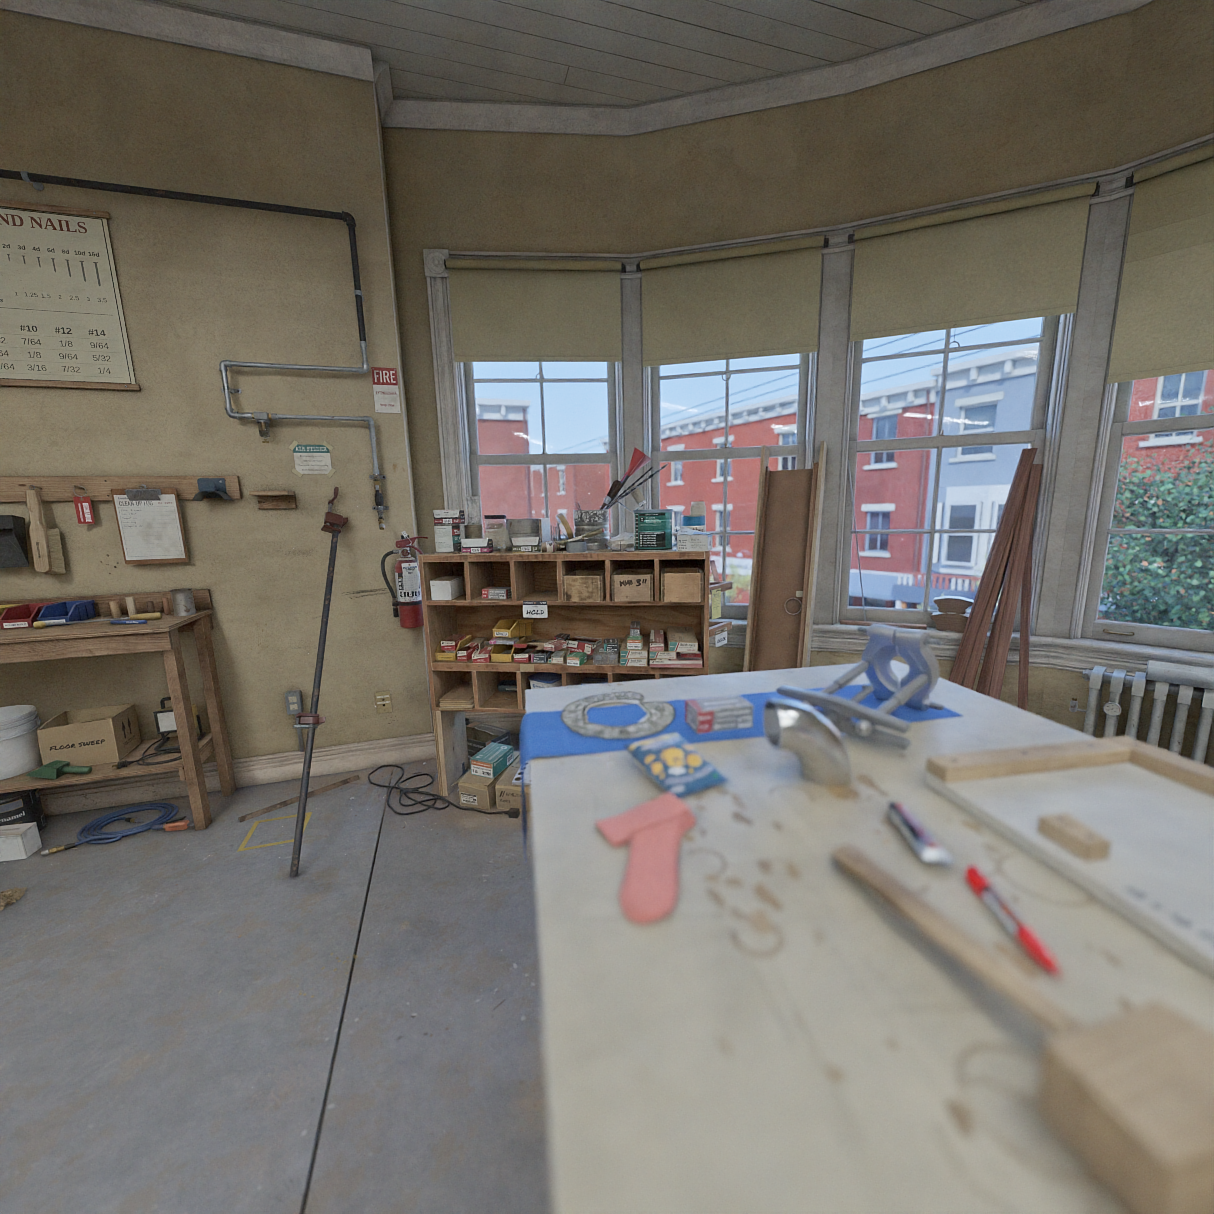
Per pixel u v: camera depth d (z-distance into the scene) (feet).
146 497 7.353
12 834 6.714
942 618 8.587
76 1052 4.278
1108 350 7.209
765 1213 1.050
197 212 7.161
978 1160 1.127
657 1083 1.292
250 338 7.570
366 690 8.852
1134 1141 1.006
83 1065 4.174
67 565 7.390
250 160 7.233
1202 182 6.379
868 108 7.831
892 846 2.168
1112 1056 1.143
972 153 7.482
